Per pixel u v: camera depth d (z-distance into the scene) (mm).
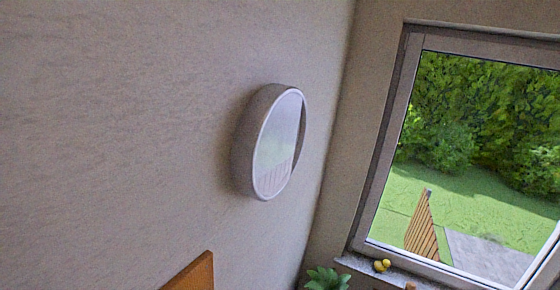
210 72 305
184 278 338
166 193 289
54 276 183
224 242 454
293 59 520
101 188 209
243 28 339
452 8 758
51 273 180
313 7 542
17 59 133
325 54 712
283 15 430
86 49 168
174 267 334
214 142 353
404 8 830
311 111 729
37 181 159
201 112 311
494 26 713
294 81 557
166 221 299
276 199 655
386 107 1049
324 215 1229
